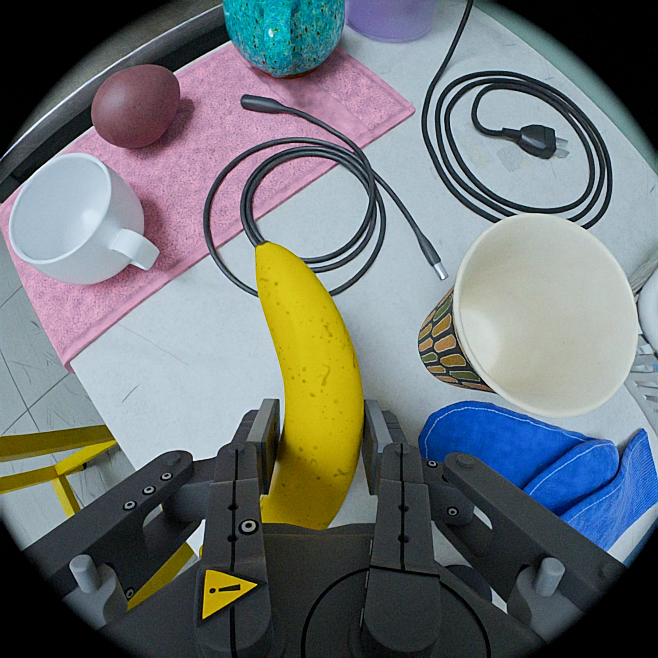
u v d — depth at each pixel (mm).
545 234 144
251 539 62
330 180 257
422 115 264
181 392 229
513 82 275
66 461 822
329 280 243
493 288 198
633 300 131
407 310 241
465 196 257
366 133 260
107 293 235
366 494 220
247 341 235
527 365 189
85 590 56
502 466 217
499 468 217
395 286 243
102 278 210
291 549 67
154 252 202
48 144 299
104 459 956
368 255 247
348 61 273
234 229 244
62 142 335
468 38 288
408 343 237
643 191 264
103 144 257
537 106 275
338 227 250
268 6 183
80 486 940
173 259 240
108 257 198
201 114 261
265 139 258
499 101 274
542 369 172
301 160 255
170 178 251
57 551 58
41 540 59
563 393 139
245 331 236
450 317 149
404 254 248
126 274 238
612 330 139
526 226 141
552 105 274
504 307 209
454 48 262
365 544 69
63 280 198
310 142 254
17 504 919
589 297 150
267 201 248
